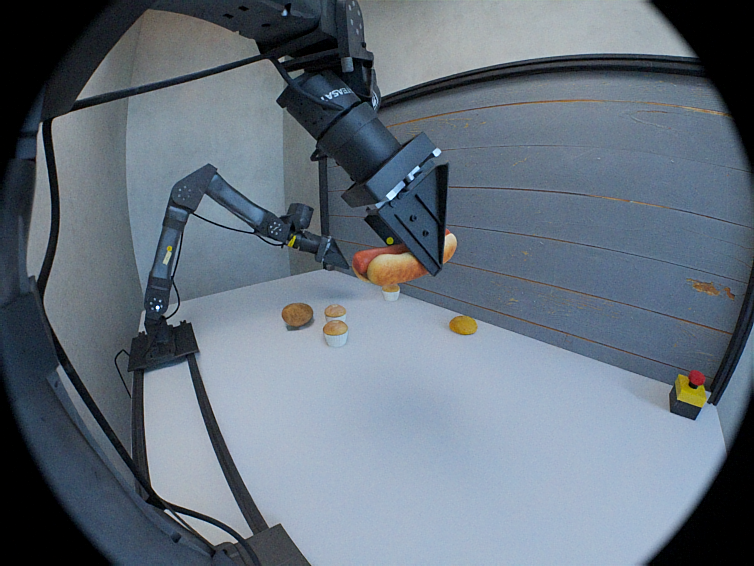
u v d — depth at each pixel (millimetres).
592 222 482
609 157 416
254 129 1551
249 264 1764
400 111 803
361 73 225
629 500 192
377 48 908
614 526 168
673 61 214
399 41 821
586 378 464
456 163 708
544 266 590
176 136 1239
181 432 347
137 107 1013
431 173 234
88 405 73
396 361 583
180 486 251
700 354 311
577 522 196
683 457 205
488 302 730
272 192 1754
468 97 622
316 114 204
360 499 278
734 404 254
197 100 1248
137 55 873
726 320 259
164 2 61
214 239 1568
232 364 554
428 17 698
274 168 1718
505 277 676
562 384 461
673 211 335
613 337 481
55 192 66
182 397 429
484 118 609
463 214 732
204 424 375
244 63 145
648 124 325
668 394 346
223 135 1431
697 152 258
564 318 572
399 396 474
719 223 254
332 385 504
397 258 238
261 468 312
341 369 555
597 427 336
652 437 272
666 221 352
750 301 201
